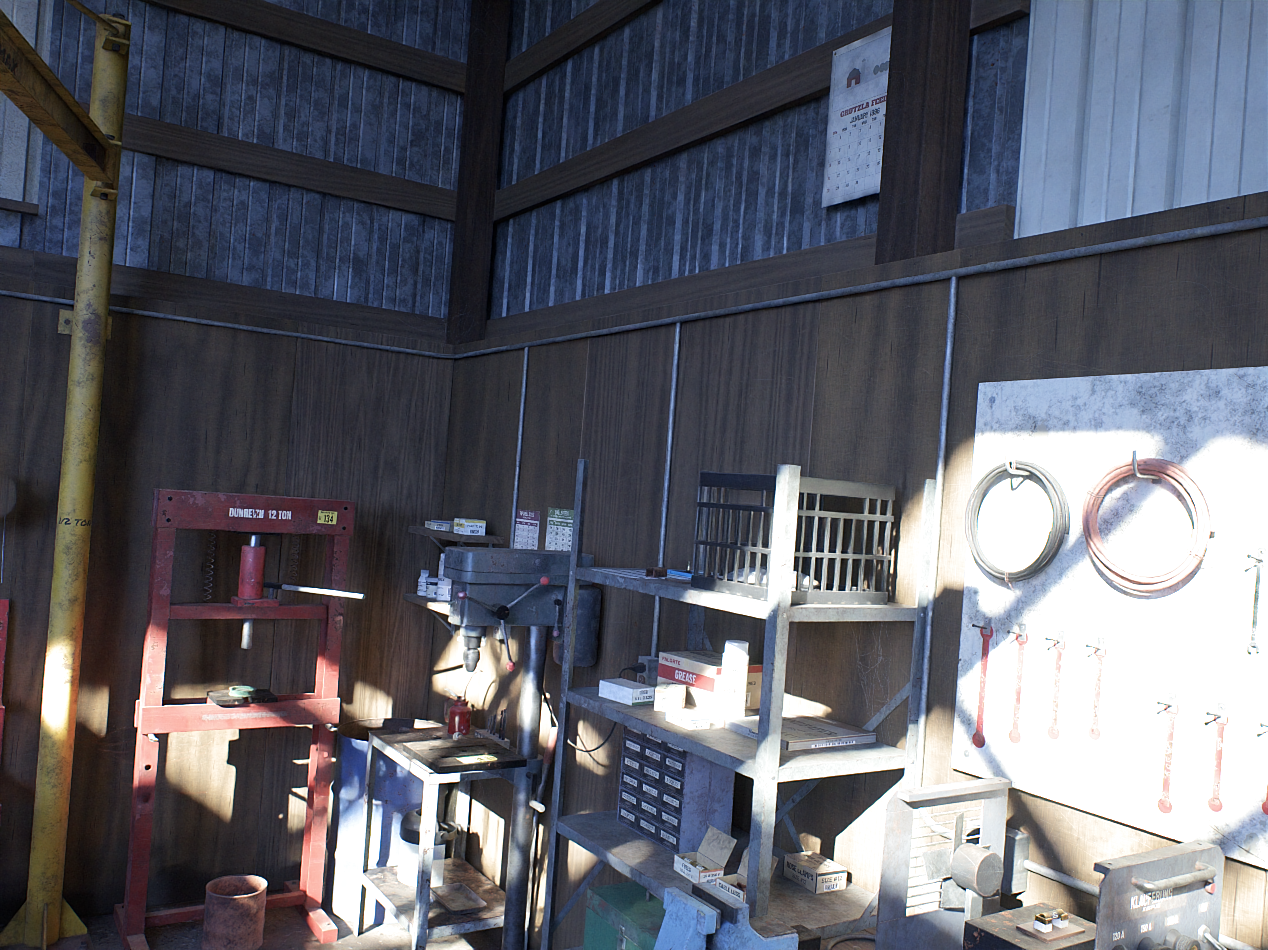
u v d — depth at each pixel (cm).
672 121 377.8
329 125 474.7
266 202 459.1
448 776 370.9
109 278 391.7
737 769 229.2
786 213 328.2
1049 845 216.4
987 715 228.4
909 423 255.5
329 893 438.0
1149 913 156.2
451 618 339.5
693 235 369.0
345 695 466.2
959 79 265.5
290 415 467.8
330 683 427.9
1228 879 186.6
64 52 415.3
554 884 295.6
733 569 262.9
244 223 454.4
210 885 403.1
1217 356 194.5
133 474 416.6
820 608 228.5
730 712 265.7
